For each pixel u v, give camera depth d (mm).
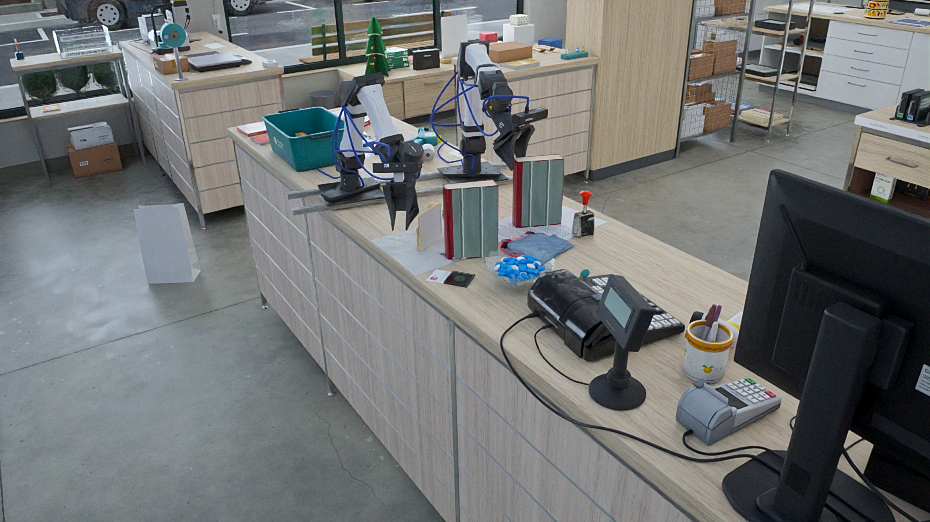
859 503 1083
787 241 1018
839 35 6417
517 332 1581
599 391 1360
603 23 4528
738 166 5287
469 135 2327
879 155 3095
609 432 1281
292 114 2811
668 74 5057
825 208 957
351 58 6708
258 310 3523
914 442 922
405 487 2430
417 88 6283
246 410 2819
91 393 2930
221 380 3002
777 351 1043
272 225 2944
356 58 6737
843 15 6429
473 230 1875
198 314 3498
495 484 1783
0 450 2614
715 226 4319
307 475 2488
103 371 3072
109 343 3273
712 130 5648
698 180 5034
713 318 1405
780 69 5525
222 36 5866
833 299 939
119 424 2748
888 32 6034
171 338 3304
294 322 3069
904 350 895
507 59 4511
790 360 1027
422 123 6475
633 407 1330
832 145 5715
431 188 2337
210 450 2610
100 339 3305
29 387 2971
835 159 5403
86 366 3107
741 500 1098
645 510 1273
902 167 3021
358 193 2291
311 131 2874
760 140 5855
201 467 2530
